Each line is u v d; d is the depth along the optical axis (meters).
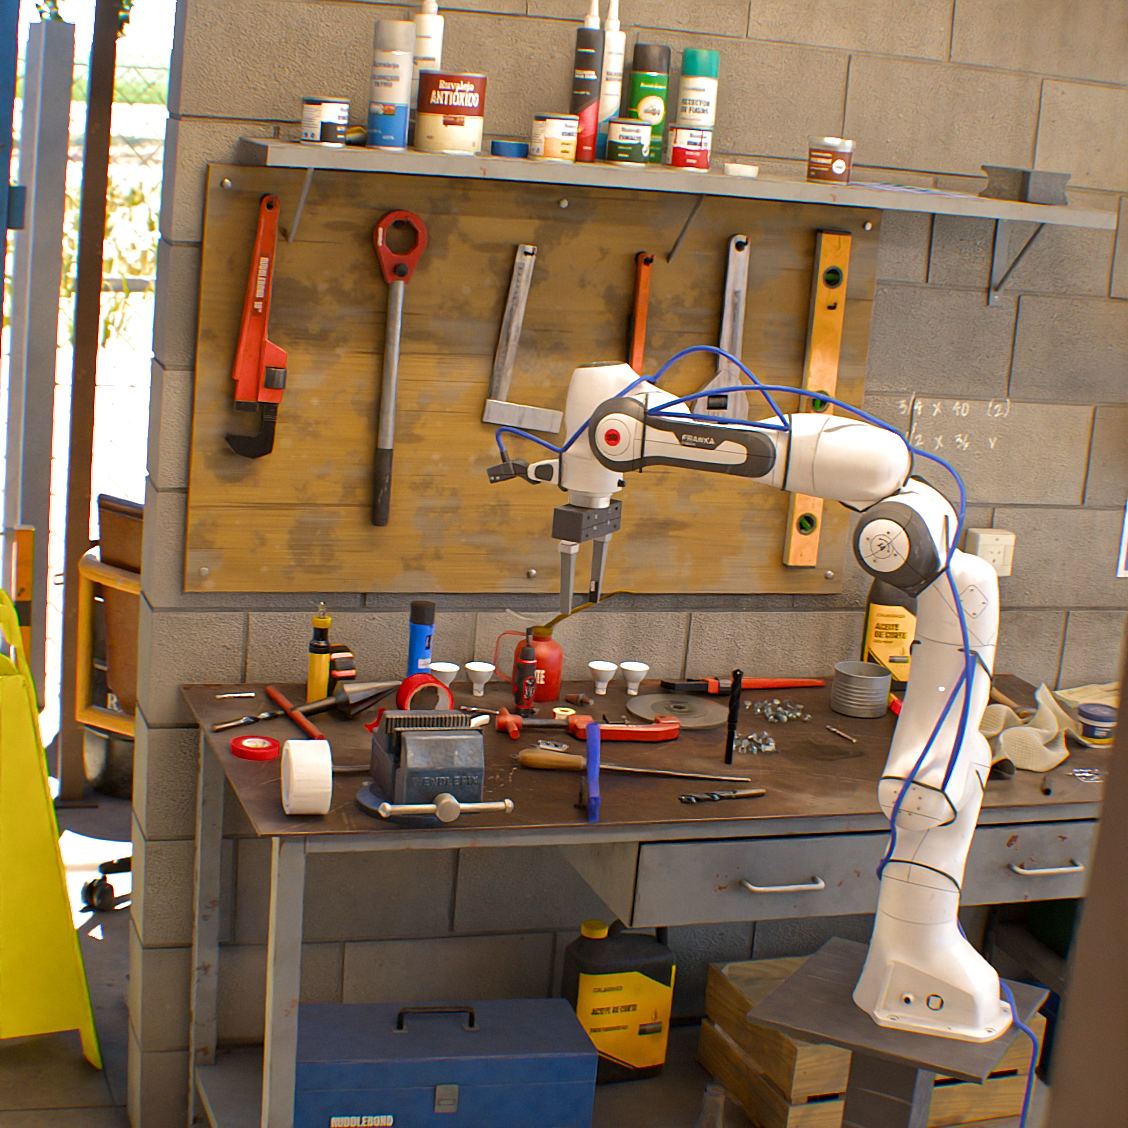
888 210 3.782
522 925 3.877
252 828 3.662
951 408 3.916
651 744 3.465
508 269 3.558
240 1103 3.549
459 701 3.603
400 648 3.674
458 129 3.289
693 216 3.547
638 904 3.172
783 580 3.864
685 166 3.448
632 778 3.289
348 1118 3.341
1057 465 4.022
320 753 2.971
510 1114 3.415
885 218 3.784
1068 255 3.924
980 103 3.791
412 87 3.379
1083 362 3.990
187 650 3.549
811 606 3.918
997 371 3.932
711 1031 3.810
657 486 3.739
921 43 3.727
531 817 3.078
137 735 3.678
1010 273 3.839
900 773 2.761
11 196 5.624
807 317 3.757
